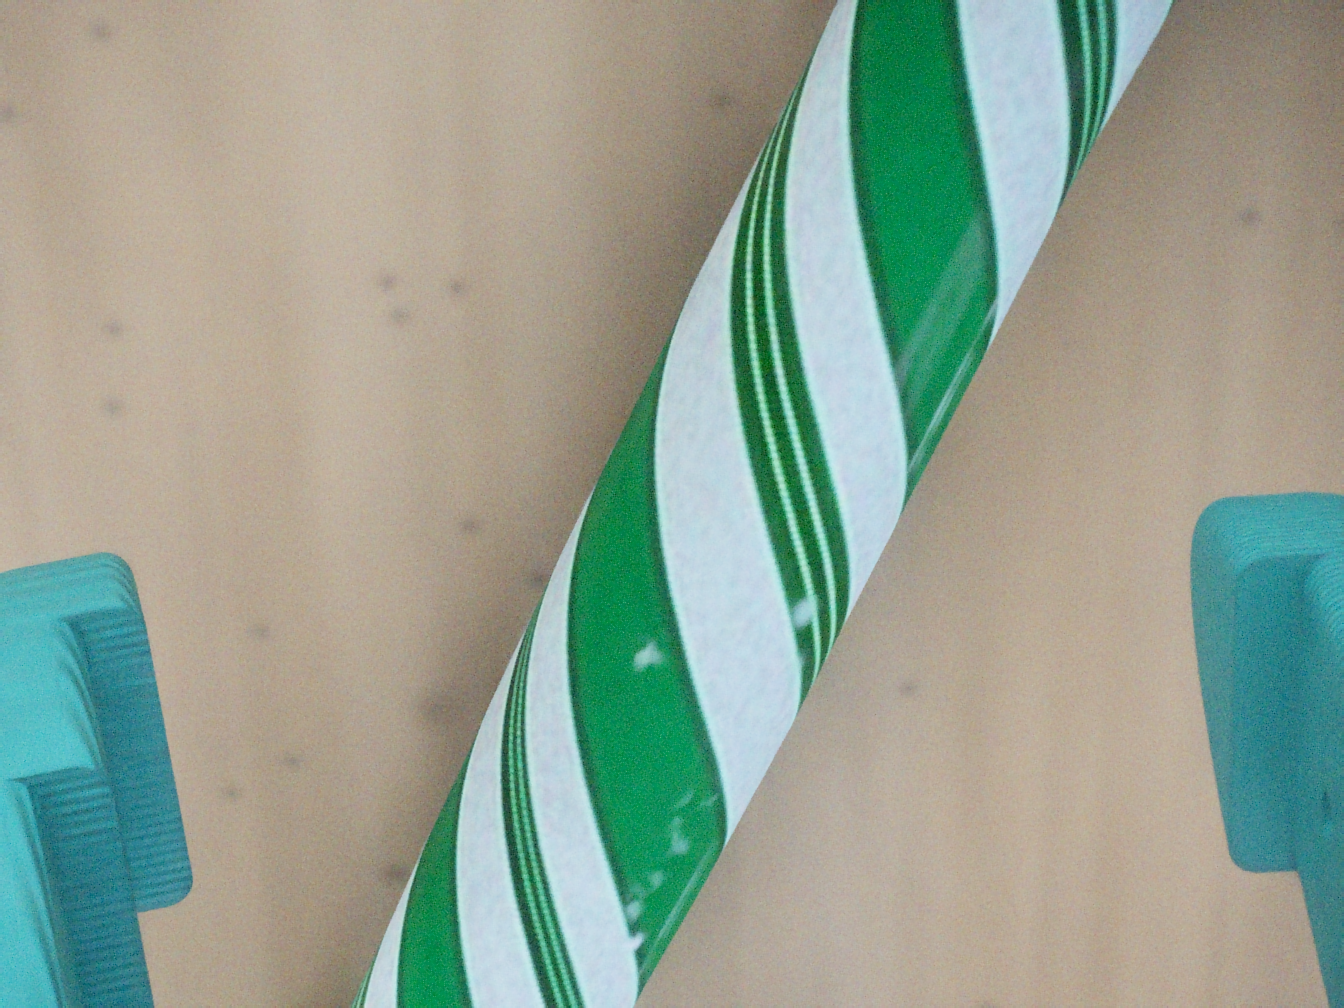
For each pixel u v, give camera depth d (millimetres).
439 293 130
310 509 135
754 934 147
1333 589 96
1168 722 142
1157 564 138
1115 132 127
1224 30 125
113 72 125
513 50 125
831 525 123
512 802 131
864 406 120
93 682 103
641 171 128
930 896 147
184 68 125
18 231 129
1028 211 118
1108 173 128
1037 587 138
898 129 116
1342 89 127
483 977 134
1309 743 99
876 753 142
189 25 124
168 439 134
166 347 131
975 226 117
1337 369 133
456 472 135
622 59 125
